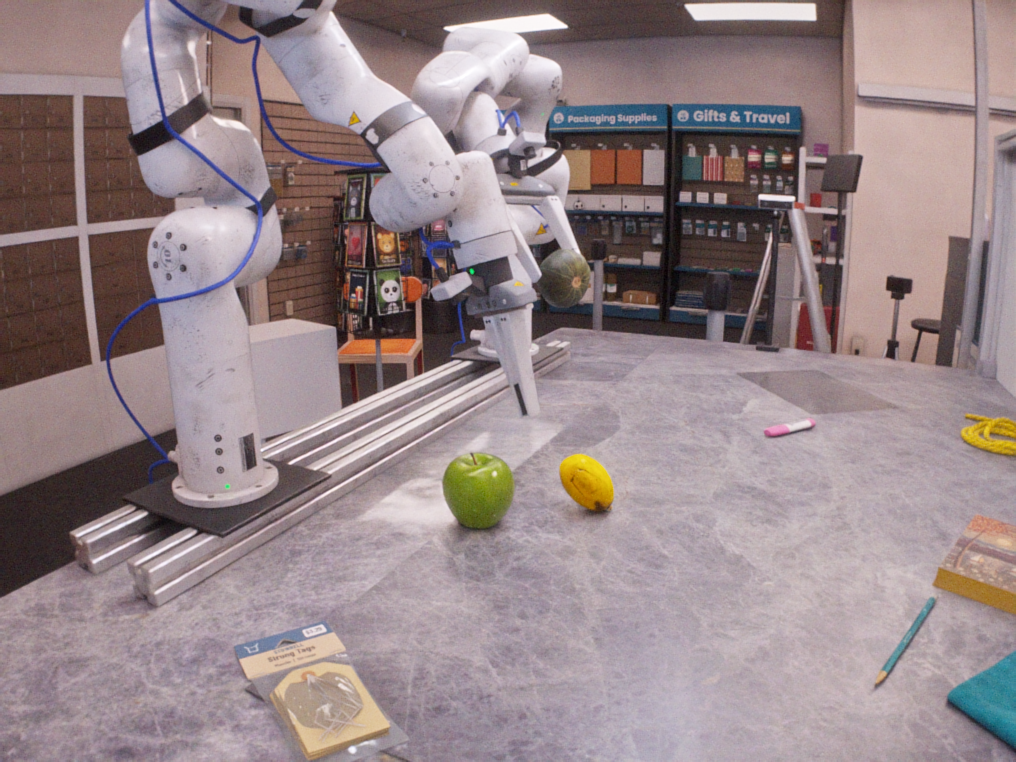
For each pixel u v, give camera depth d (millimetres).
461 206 775
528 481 880
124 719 428
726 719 447
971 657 478
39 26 2432
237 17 4541
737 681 488
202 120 629
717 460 944
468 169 765
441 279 793
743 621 566
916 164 3595
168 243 614
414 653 532
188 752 406
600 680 499
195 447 684
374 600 608
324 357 2842
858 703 447
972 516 733
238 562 669
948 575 579
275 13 593
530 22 6100
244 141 696
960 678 455
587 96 6982
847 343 4076
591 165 7090
